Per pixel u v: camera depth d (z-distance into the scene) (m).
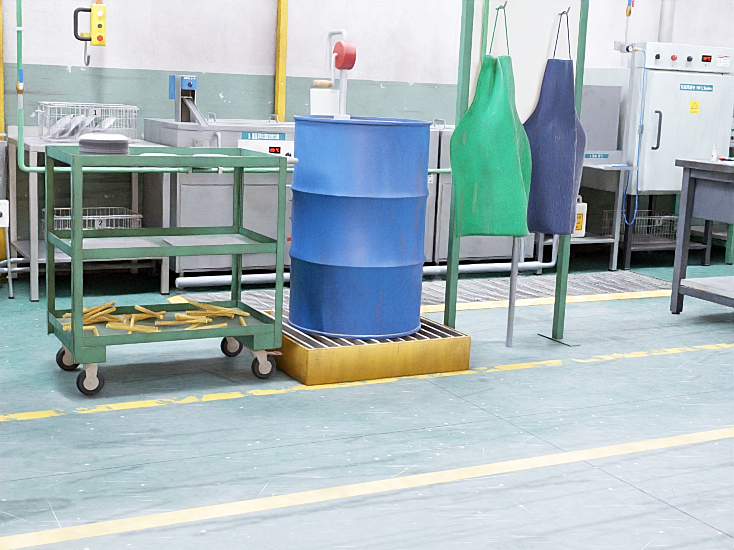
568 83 4.780
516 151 4.676
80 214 3.741
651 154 7.133
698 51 7.225
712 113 7.323
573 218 5.040
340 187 4.248
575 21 4.864
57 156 3.930
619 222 7.186
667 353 4.980
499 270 6.705
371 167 4.227
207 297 5.677
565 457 3.492
